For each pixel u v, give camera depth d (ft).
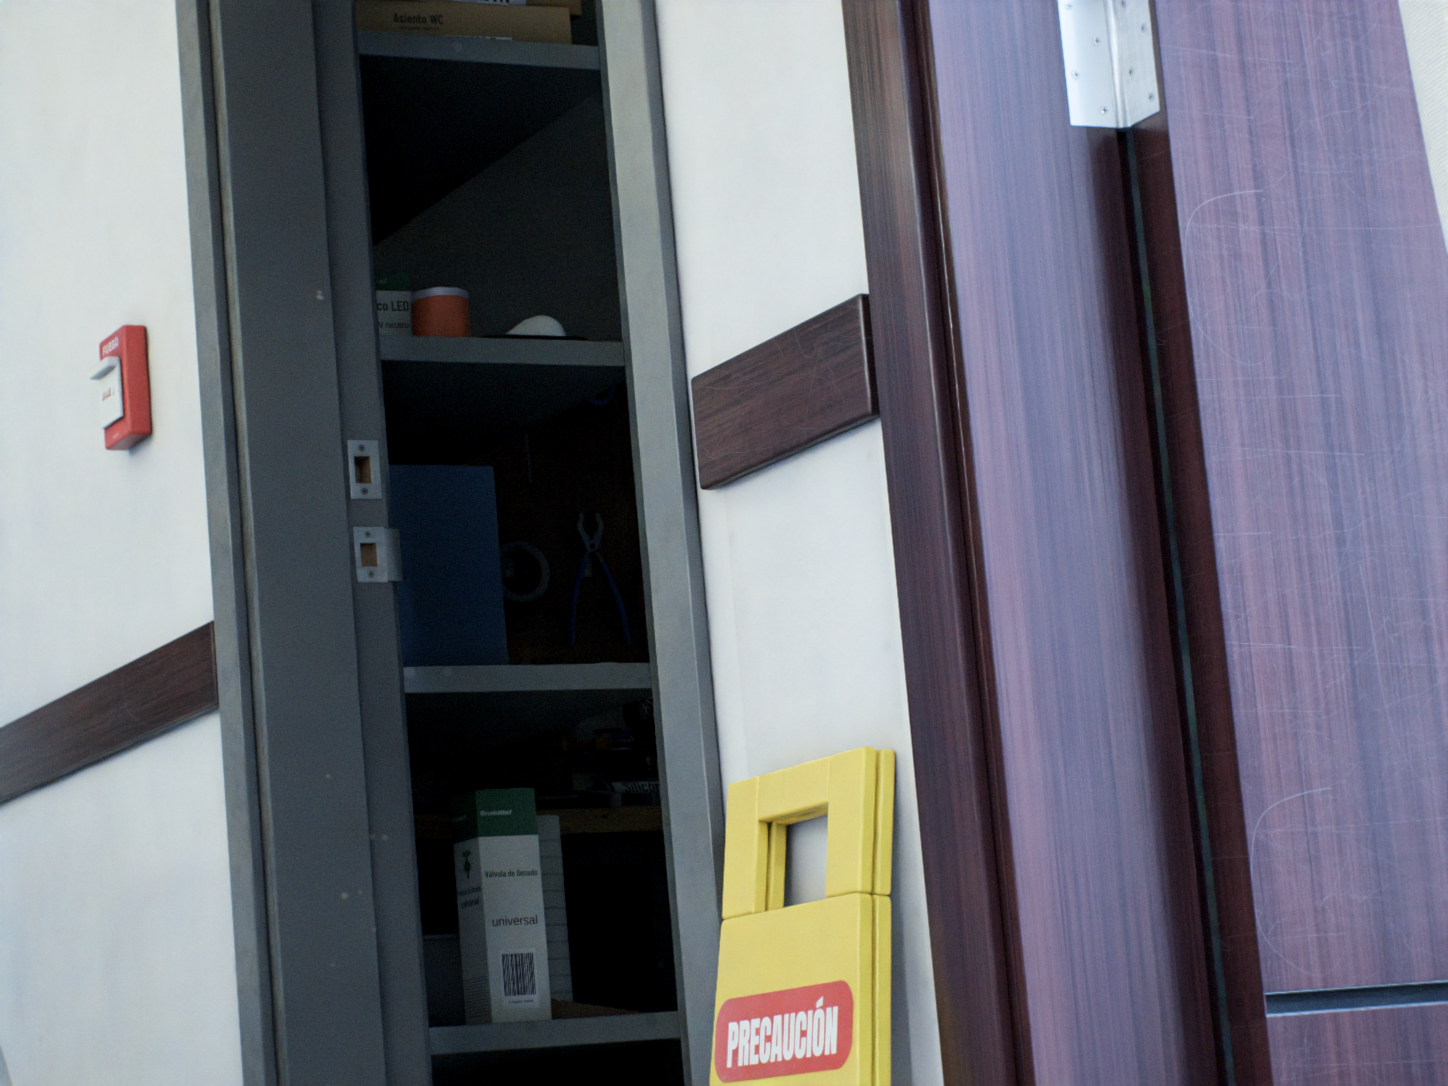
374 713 12.285
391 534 12.434
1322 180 8.493
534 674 13.501
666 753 9.320
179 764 12.853
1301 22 8.554
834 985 8.301
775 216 8.909
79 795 13.884
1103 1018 7.953
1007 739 7.975
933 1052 8.237
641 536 13.805
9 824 14.711
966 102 8.243
